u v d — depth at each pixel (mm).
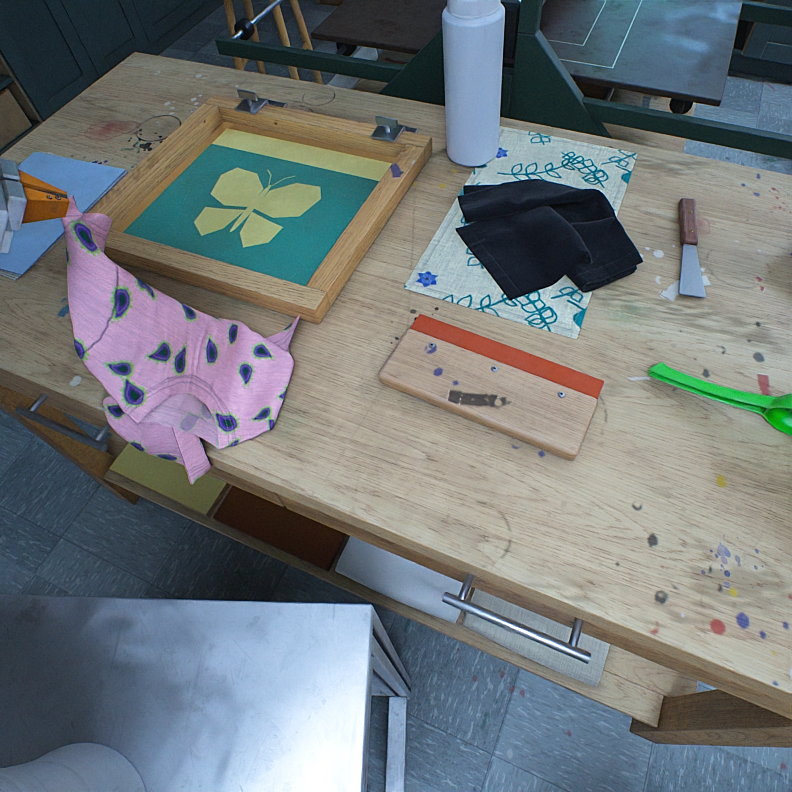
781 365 634
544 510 558
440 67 1009
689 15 1065
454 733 1172
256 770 450
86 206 859
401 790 1009
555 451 579
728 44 999
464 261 750
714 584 510
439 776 1132
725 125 899
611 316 686
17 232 835
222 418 622
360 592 1167
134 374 507
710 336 662
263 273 754
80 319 464
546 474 579
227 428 624
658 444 590
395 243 778
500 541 544
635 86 942
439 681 1227
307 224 803
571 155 862
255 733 464
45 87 2326
